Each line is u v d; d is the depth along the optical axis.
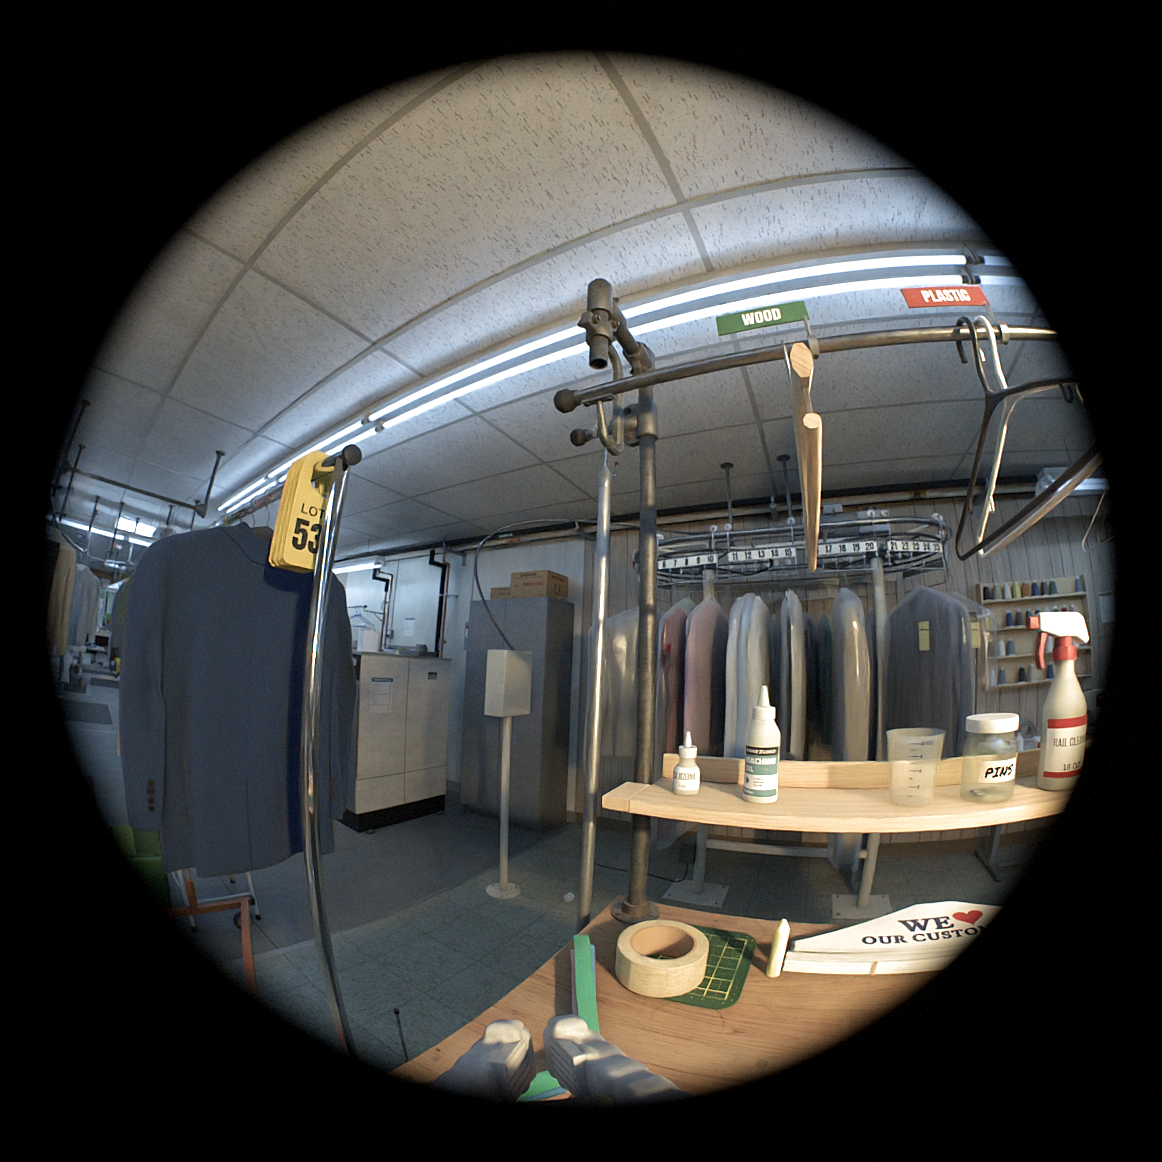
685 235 0.984
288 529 0.683
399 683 2.988
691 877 2.187
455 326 1.393
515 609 3.326
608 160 0.763
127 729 0.502
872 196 0.705
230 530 0.754
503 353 1.494
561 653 3.317
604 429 0.550
